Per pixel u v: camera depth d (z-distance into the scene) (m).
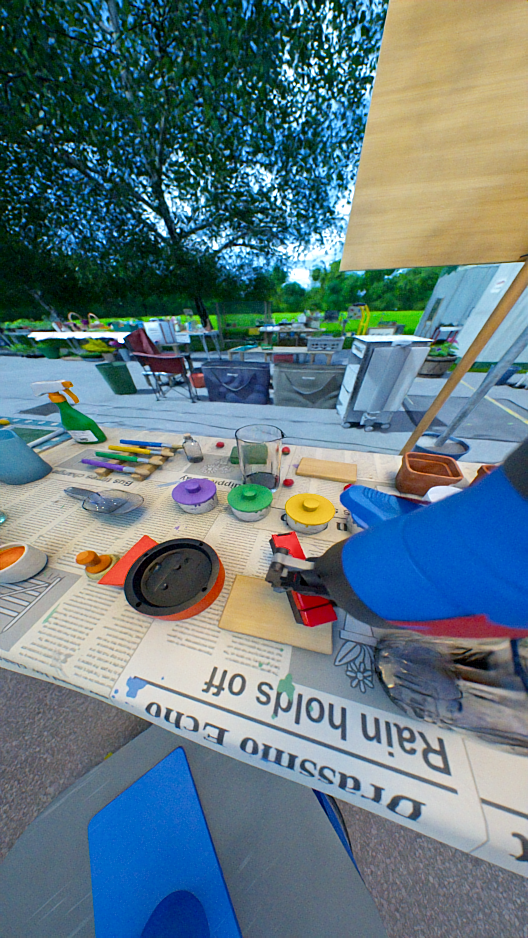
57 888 0.316
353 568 0.135
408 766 0.189
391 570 0.112
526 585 0.072
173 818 0.354
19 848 0.340
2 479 0.493
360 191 0.566
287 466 0.556
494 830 0.166
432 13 0.402
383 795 0.179
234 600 0.287
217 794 0.376
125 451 0.586
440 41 0.418
